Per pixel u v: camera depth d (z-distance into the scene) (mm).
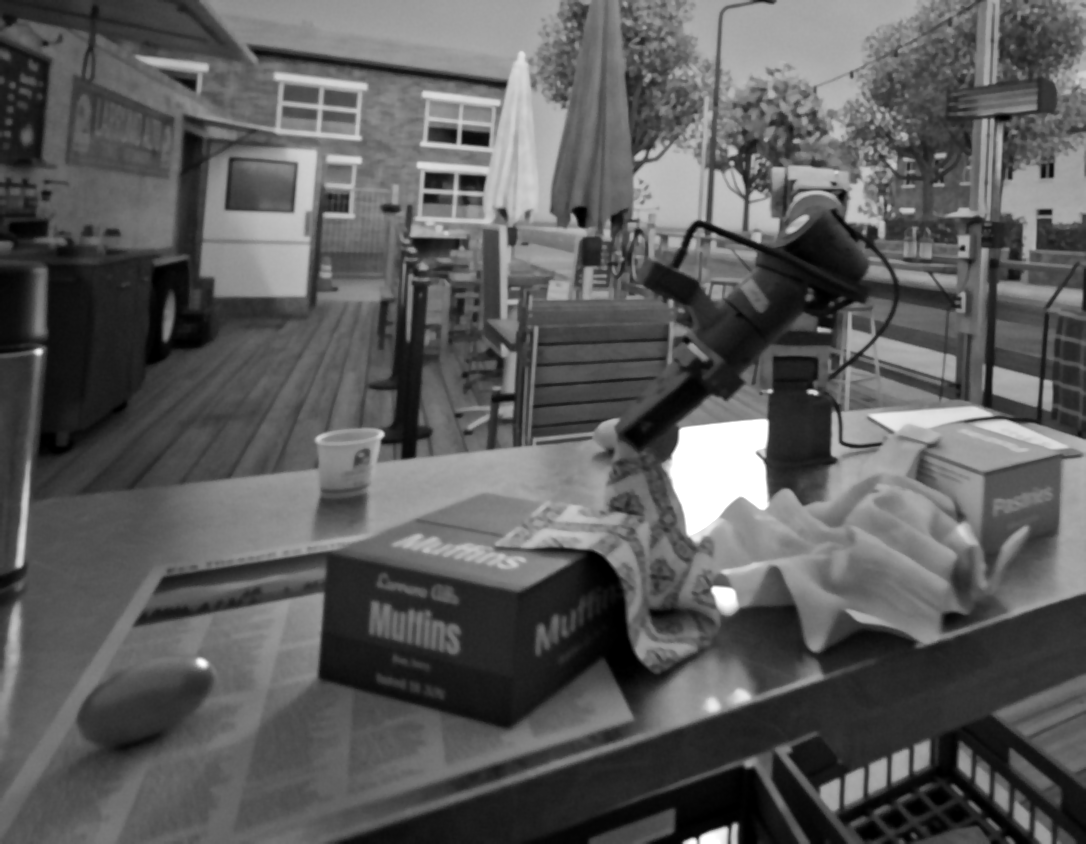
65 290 3433
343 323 7759
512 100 6360
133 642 549
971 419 1292
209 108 7608
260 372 5323
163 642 550
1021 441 888
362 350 6325
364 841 393
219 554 692
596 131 3990
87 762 430
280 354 5996
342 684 510
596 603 547
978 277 4353
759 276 648
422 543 539
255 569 667
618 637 573
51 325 3407
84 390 3466
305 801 409
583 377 2223
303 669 526
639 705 504
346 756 444
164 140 6177
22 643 542
